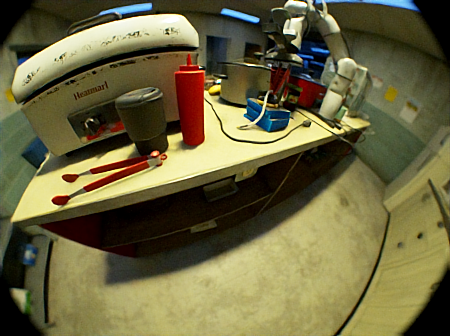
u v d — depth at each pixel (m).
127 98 0.143
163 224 0.513
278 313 0.456
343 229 0.887
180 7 1.621
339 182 1.385
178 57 0.198
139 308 0.417
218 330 0.387
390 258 0.356
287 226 0.976
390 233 0.575
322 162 0.928
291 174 0.800
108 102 0.183
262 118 0.348
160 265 0.689
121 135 0.301
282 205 1.138
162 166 0.225
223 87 0.473
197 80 0.182
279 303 0.513
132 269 0.616
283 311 0.462
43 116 0.105
